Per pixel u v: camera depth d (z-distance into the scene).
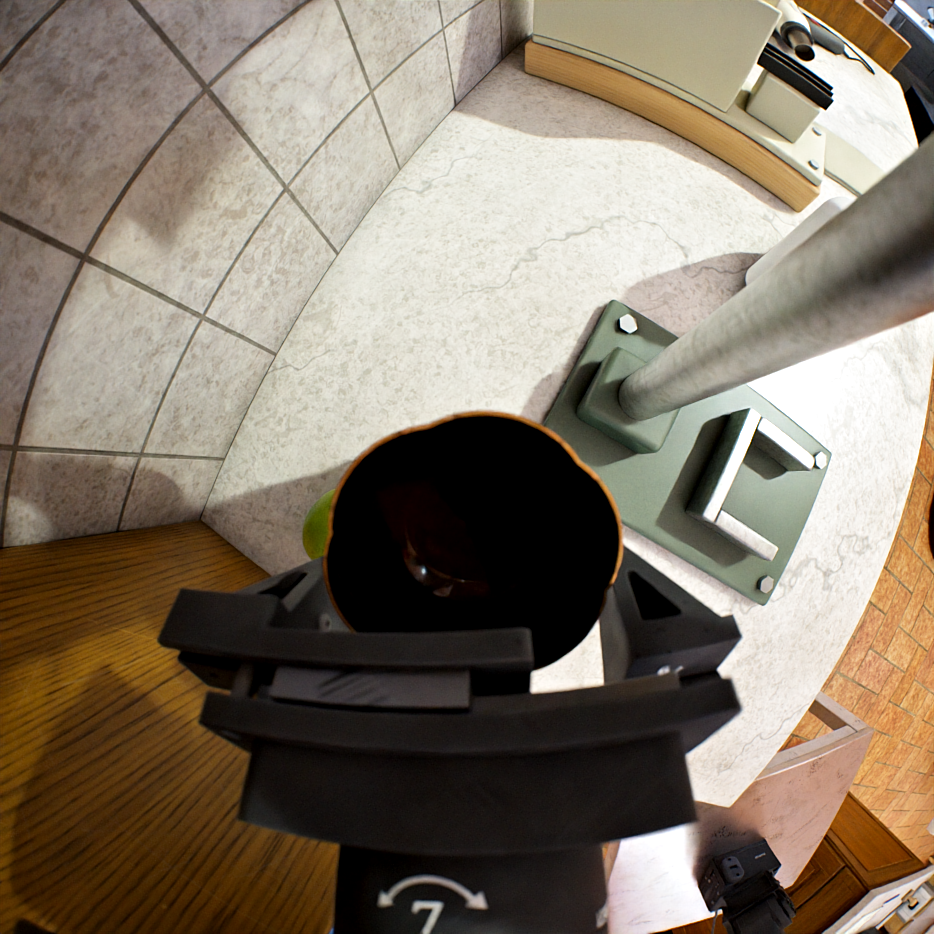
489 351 0.314
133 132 0.105
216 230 0.195
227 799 0.114
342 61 0.179
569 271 0.311
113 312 0.158
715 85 0.221
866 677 1.053
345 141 0.240
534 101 0.317
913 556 1.049
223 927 0.055
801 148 0.237
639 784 0.051
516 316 0.313
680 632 0.093
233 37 0.108
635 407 0.230
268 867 0.092
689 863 0.342
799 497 0.276
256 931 0.061
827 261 0.062
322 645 0.075
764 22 0.127
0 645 0.086
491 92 0.321
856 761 0.322
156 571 0.224
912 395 0.275
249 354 0.294
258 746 0.061
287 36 0.133
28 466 0.137
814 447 0.276
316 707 0.070
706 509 0.255
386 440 0.103
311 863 0.105
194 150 0.144
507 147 0.318
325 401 0.324
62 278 0.117
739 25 0.145
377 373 0.321
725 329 0.116
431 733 0.060
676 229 0.304
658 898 0.342
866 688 1.050
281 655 0.073
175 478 0.275
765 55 0.170
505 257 0.315
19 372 0.114
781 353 0.096
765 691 0.285
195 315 0.219
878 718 1.027
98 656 0.132
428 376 0.318
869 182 0.271
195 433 0.276
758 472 0.280
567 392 0.295
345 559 0.118
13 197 0.069
